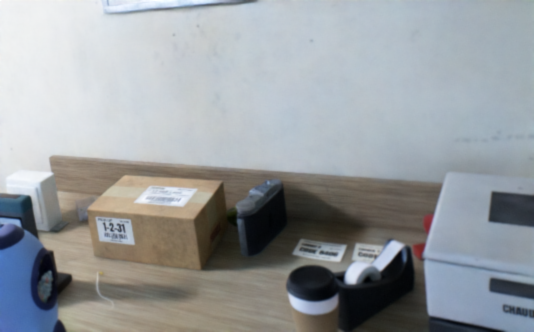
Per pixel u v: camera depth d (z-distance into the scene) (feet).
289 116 3.642
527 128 2.992
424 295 2.741
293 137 3.660
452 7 3.044
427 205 3.223
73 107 4.541
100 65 4.313
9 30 4.707
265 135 3.756
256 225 3.283
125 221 3.377
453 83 3.122
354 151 3.481
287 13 3.501
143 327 2.813
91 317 2.953
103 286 3.218
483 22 2.987
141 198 3.512
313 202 3.567
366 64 3.332
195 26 3.838
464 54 3.064
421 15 3.128
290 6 3.482
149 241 3.335
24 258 2.505
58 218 4.070
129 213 3.358
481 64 3.034
